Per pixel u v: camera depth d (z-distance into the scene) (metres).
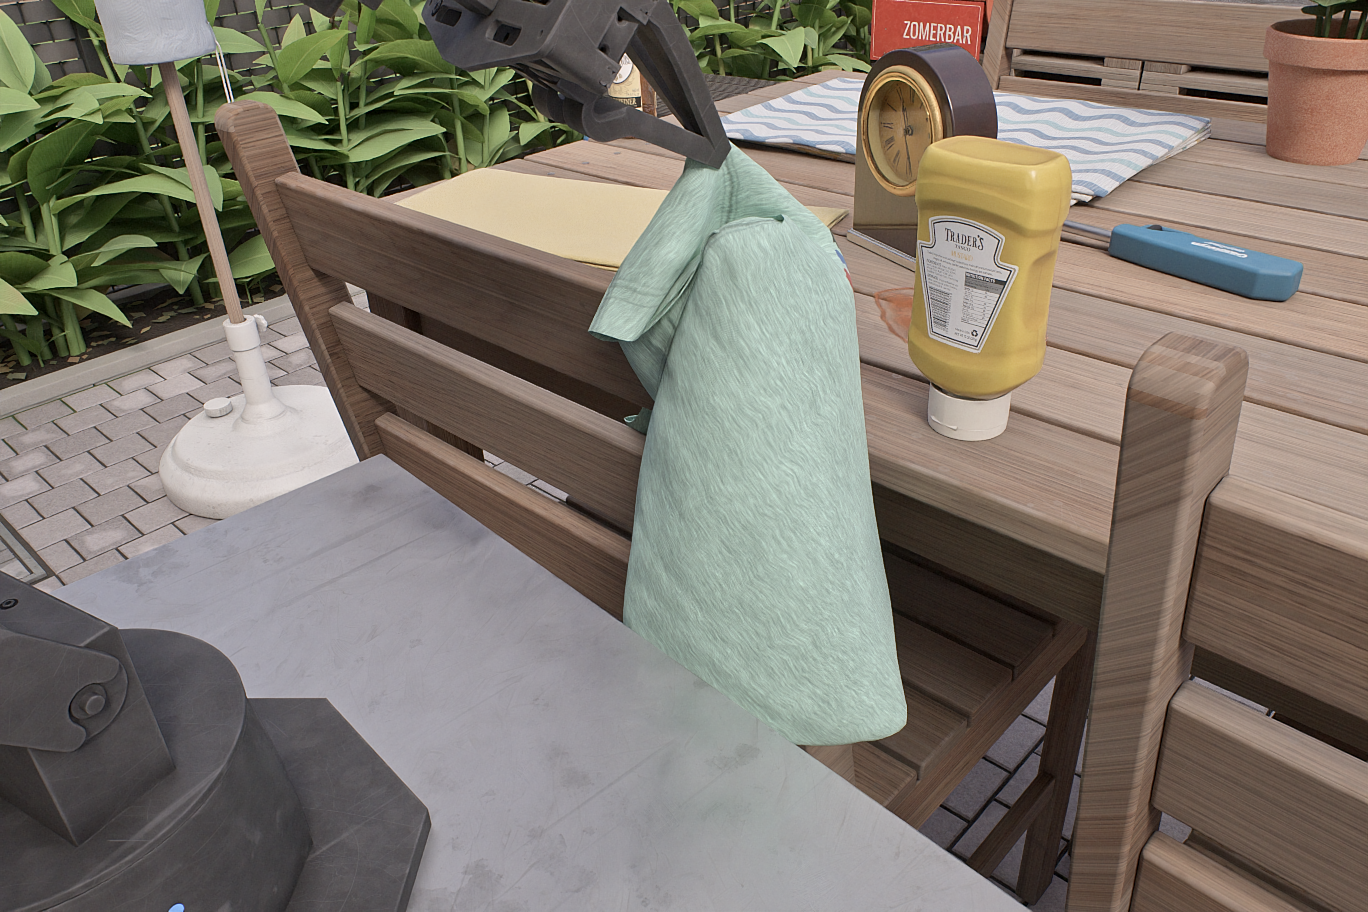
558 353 0.567
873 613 0.471
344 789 0.408
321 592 0.533
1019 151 0.488
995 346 0.507
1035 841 1.092
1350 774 0.357
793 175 0.975
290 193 0.695
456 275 0.598
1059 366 0.614
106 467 2.061
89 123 2.226
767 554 0.439
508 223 0.875
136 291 2.787
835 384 0.440
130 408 2.269
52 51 2.513
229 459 1.876
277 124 0.694
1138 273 0.732
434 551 0.559
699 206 0.430
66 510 1.922
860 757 0.742
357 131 2.850
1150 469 0.323
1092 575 0.541
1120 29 1.233
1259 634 0.344
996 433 0.545
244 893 0.333
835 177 0.964
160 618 0.520
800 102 1.175
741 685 0.464
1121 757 0.405
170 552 0.569
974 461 0.527
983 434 0.542
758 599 0.446
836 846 0.386
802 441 0.432
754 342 0.416
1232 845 0.408
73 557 1.790
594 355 0.543
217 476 1.854
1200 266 0.704
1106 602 0.367
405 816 0.396
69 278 2.236
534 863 0.386
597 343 0.534
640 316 0.441
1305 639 0.332
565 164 1.043
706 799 0.408
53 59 2.520
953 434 0.545
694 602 0.460
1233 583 0.341
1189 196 0.873
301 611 0.520
